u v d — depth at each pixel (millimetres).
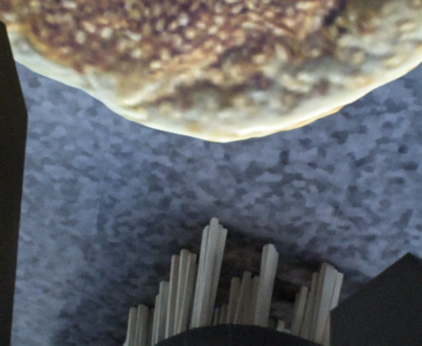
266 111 151
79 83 153
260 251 227
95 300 248
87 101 198
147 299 245
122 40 146
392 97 189
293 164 205
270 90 149
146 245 230
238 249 227
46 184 218
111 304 248
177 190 215
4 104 54
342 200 212
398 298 85
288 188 211
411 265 86
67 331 259
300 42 144
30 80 196
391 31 140
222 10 141
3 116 53
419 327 82
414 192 208
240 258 230
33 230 230
